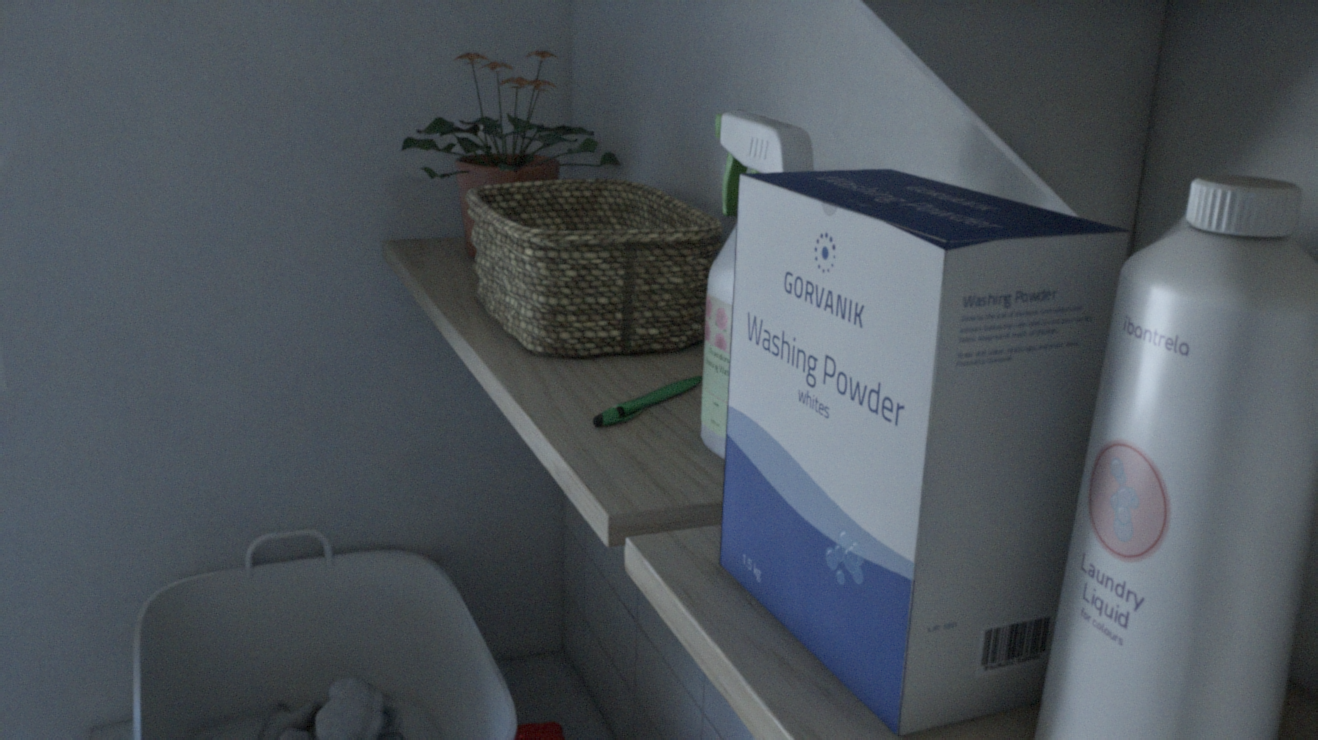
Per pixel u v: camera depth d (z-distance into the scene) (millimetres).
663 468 808
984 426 493
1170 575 432
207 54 1388
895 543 512
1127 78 624
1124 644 451
